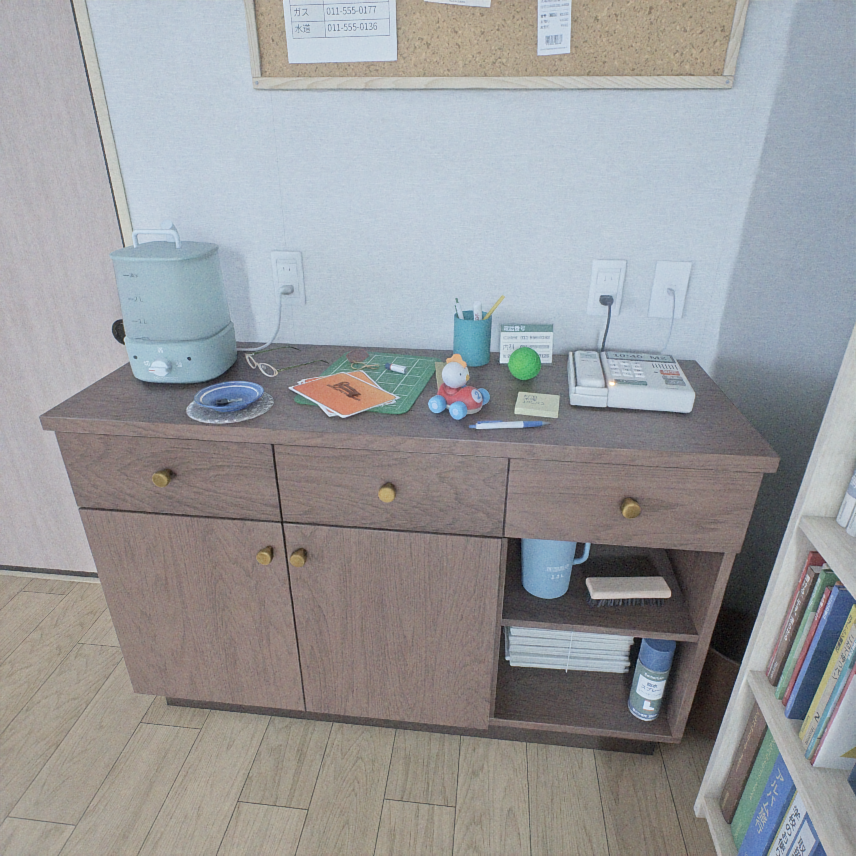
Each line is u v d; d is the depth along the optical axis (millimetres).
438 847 1146
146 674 1301
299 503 1052
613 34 1059
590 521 1002
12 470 1685
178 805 1215
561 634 1333
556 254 1247
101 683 1484
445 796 1235
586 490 977
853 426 805
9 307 1461
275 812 1204
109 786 1250
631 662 1403
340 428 986
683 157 1143
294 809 1209
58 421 1022
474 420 1017
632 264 1239
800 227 1174
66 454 1061
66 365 1515
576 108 1126
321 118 1182
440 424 1002
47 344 1494
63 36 1184
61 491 1699
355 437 971
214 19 1127
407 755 1316
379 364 1256
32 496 1720
